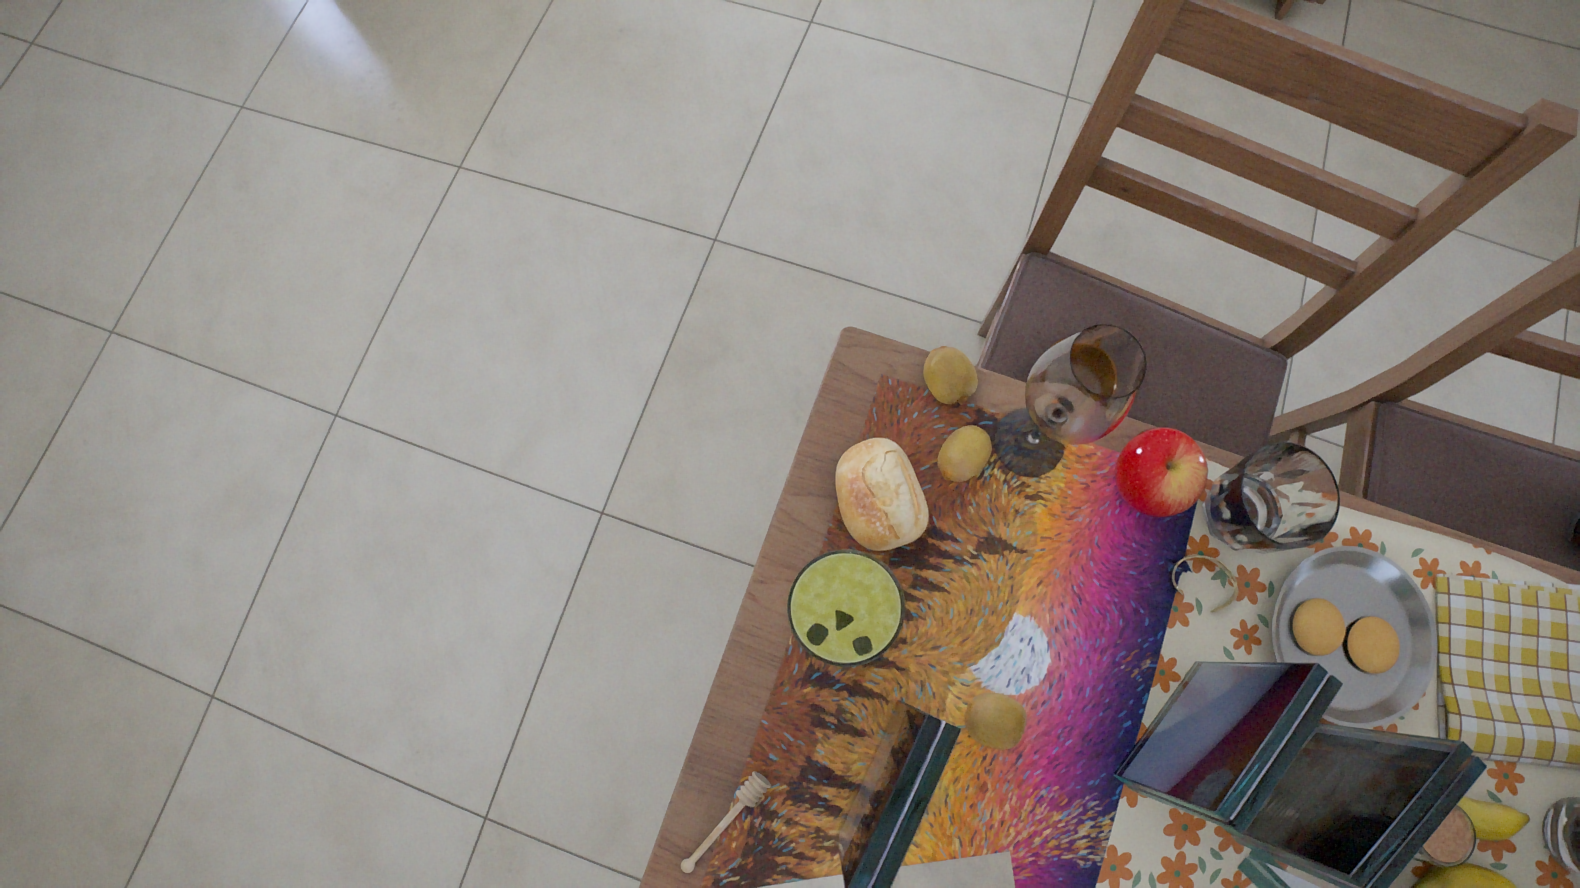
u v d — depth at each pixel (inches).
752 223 66.21
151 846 54.95
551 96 69.28
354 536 60.35
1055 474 31.10
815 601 24.35
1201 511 30.76
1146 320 45.36
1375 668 28.97
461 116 68.92
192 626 58.70
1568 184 67.42
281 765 56.36
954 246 65.70
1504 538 42.38
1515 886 26.62
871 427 31.56
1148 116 35.68
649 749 56.84
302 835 55.22
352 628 58.73
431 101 69.34
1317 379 63.10
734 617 59.00
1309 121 68.80
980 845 28.01
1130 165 67.56
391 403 62.80
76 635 58.50
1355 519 30.65
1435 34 71.17
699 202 66.68
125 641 58.40
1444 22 71.49
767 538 30.62
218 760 56.40
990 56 70.12
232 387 63.19
